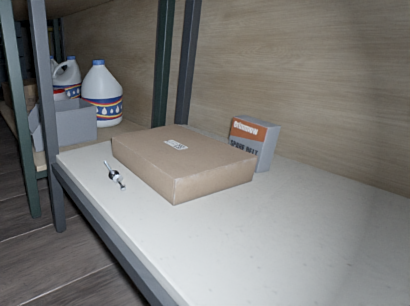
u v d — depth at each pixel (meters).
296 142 0.513
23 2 0.835
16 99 0.589
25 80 1.399
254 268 0.270
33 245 0.631
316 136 0.480
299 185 0.406
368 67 0.400
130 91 1.011
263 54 0.536
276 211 0.352
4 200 0.825
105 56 1.133
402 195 0.394
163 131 0.541
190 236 0.319
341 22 0.418
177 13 0.720
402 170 0.389
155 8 0.794
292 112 0.509
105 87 0.866
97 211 0.406
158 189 0.407
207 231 0.325
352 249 0.284
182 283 0.259
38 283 0.530
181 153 0.435
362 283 0.246
